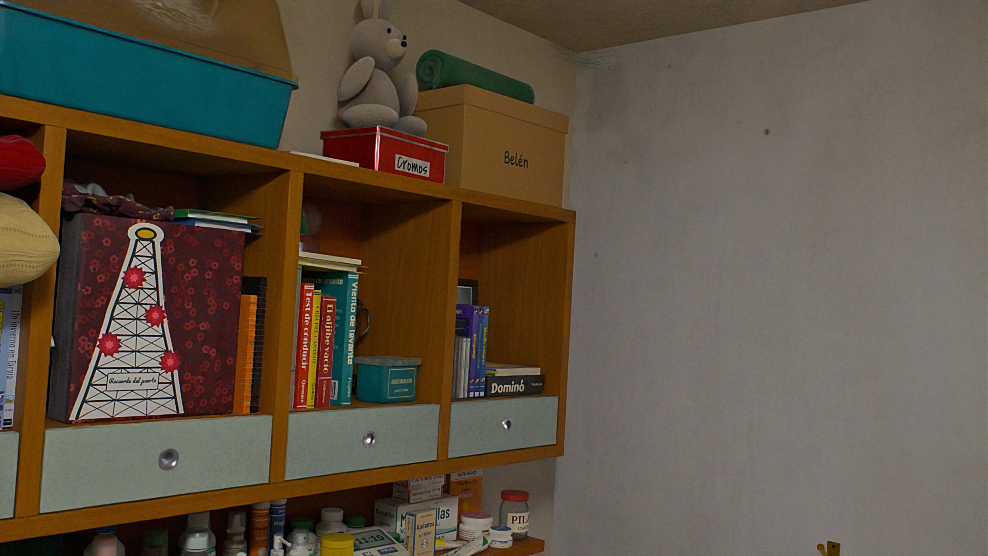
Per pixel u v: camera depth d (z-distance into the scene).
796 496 1.957
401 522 1.821
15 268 0.993
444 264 1.682
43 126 1.117
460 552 1.810
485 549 1.858
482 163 1.783
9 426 1.116
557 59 2.367
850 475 1.884
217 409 1.343
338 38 1.804
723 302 2.101
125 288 1.230
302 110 1.739
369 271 1.821
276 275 1.401
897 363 1.837
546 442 1.915
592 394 2.327
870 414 1.866
